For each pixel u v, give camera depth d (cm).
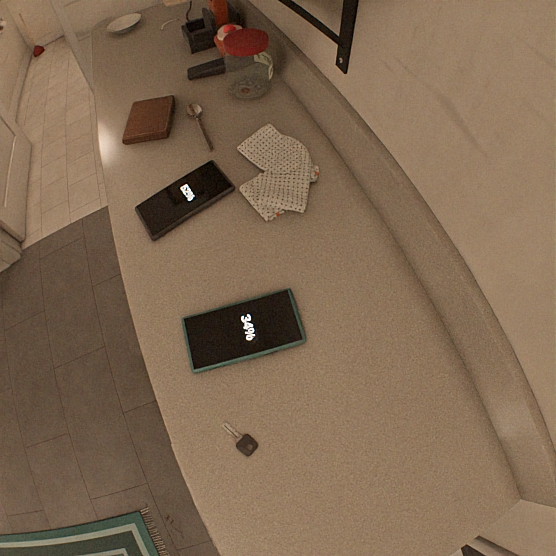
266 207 47.4
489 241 30.3
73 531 98.9
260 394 38.8
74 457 112.2
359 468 35.2
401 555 30.6
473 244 33.0
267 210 47.2
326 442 36.5
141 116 54.8
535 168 21.4
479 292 33.7
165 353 40.7
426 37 25.7
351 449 36.1
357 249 45.8
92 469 110.9
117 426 118.1
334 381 39.3
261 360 40.4
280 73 59.6
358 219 47.6
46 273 143.7
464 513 32.0
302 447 36.4
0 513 97.3
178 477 111.3
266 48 49.5
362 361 40.1
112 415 119.7
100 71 65.1
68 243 149.7
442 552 30.2
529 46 16.2
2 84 176.4
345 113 44.3
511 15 16.0
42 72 218.7
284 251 45.8
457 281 35.4
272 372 39.8
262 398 38.6
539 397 28.5
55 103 196.2
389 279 44.1
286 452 36.2
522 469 30.9
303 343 41.1
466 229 33.3
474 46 21.2
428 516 32.4
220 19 61.0
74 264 145.2
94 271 143.7
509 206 26.0
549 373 26.4
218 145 53.4
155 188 50.3
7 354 128.0
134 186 50.7
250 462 35.8
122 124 56.7
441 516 32.2
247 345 40.0
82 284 141.3
